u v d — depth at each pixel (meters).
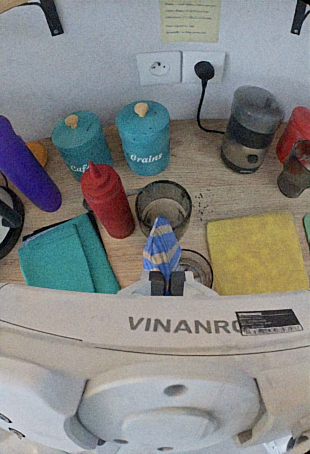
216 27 0.313
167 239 0.173
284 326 0.087
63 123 0.409
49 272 0.431
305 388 0.053
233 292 0.392
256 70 0.404
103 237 0.468
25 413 0.053
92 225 0.471
